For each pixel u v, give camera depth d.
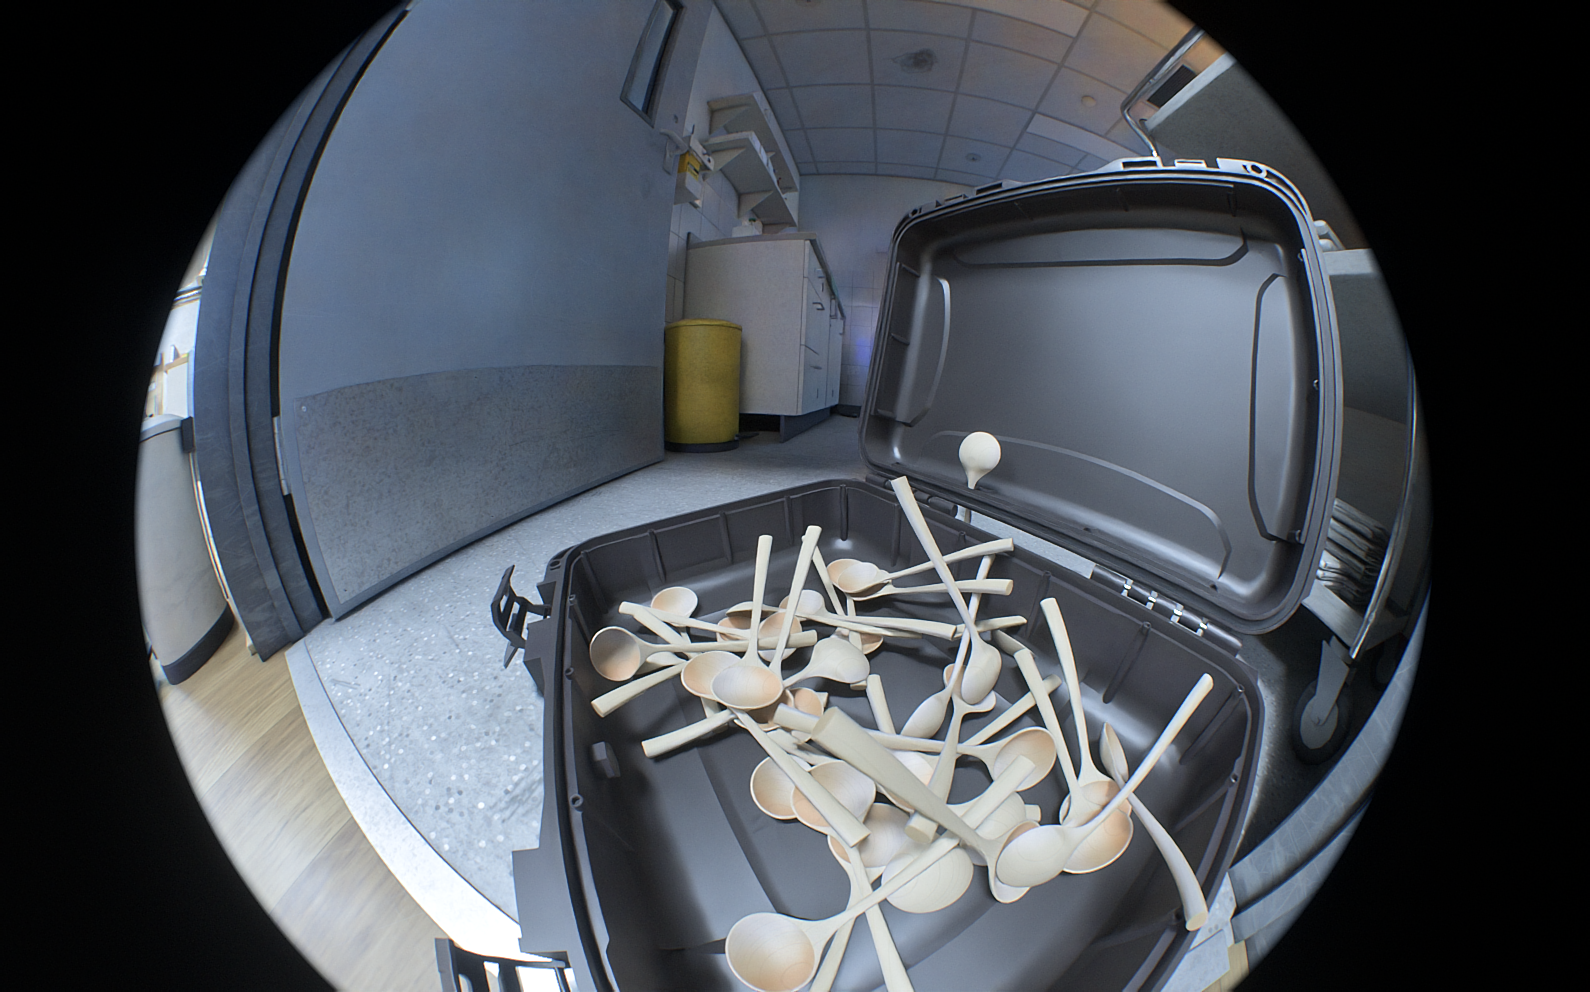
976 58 0.735
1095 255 0.192
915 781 0.095
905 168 2.369
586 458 0.753
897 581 0.369
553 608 0.227
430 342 0.329
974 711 0.199
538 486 0.622
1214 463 0.139
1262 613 0.083
